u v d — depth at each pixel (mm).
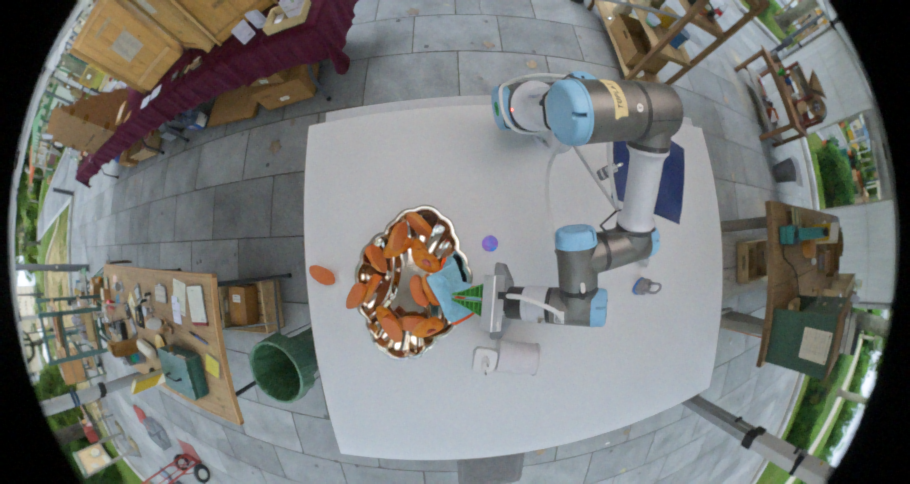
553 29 1521
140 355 656
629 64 1336
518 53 1508
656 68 1296
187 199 1469
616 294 606
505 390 596
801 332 380
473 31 1517
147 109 775
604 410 590
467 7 1531
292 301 1435
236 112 1454
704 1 504
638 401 590
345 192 619
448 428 591
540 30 1520
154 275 704
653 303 604
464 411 593
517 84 427
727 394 1377
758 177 1475
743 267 1128
